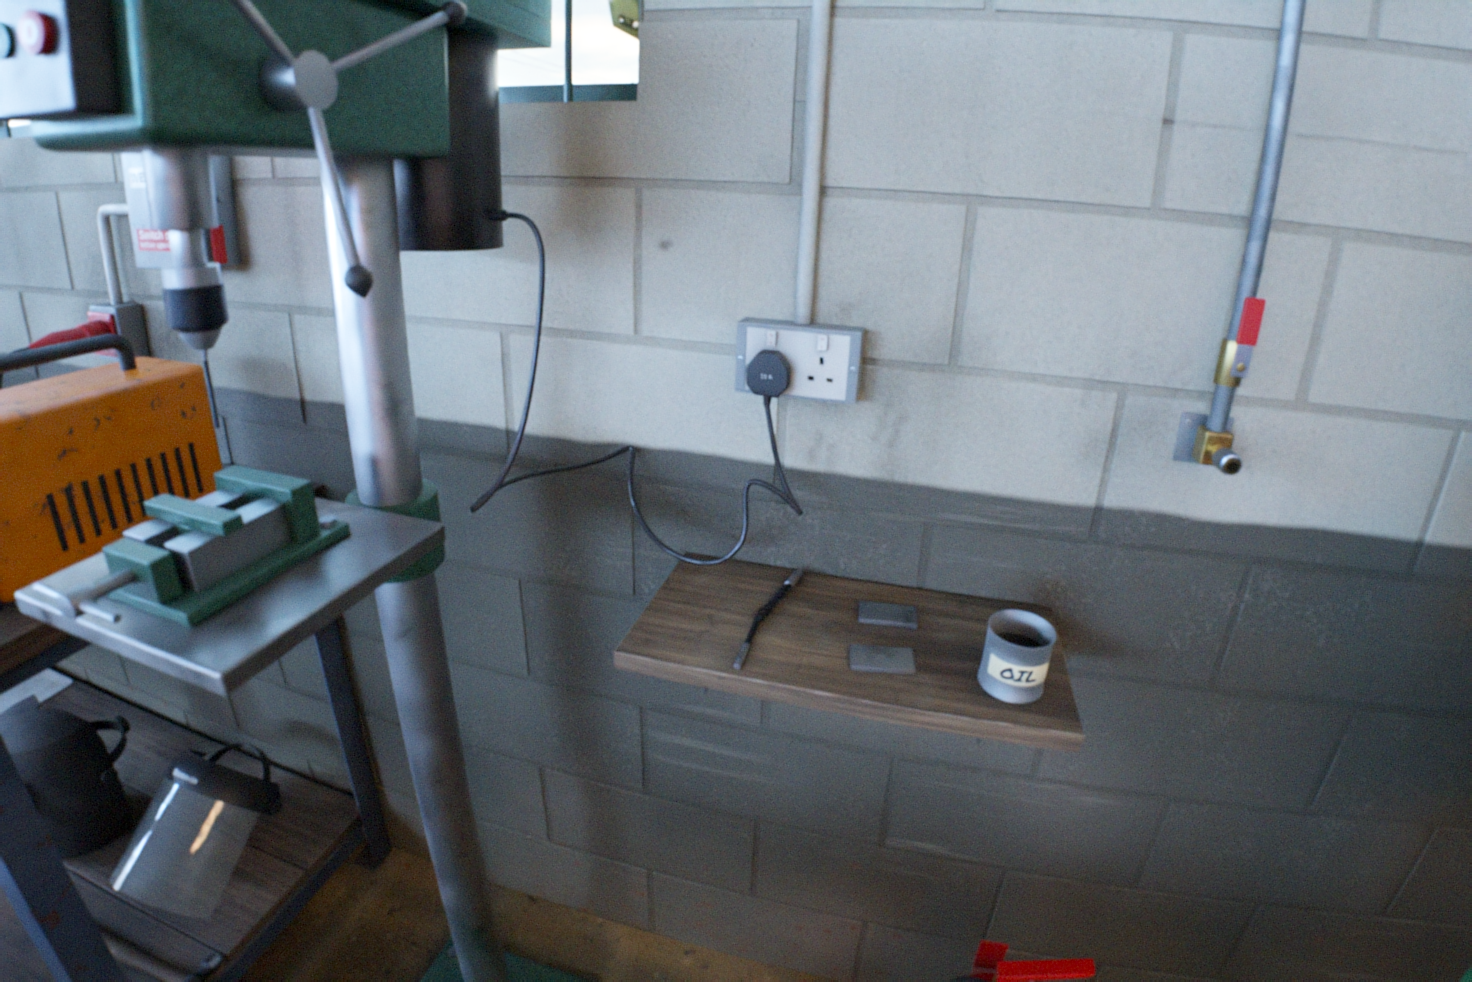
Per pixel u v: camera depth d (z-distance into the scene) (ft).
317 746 4.330
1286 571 2.545
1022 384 2.597
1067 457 2.632
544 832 3.988
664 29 2.533
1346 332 2.265
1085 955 3.326
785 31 2.439
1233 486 2.510
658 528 3.159
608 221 2.803
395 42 1.695
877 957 3.661
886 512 2.884
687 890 3.845
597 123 2.696
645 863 3.856
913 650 2.503
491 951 3.166
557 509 3.260
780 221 2.640
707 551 3.132
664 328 2.874
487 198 2.480
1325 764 2.730
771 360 2.586
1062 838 3.136
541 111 2.734
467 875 2.954
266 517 1.787
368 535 2.023
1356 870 2.825
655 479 3.099
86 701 4.749
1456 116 1.986
